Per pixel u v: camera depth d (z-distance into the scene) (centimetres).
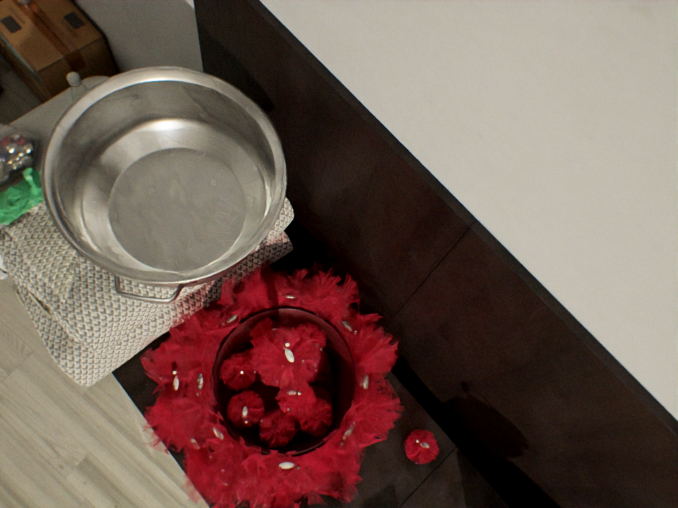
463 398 109.0
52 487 157.1
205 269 80.4
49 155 81.0
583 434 80.5
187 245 97.4
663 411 65.0
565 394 77.8
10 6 167.4
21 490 155.8
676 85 41.2
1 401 164.1
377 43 66.3
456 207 72.4
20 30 164.4
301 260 139.0
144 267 94.1
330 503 106.3
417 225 82.0
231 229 99.9
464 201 72.1
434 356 107.7
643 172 48.0
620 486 81.2
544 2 45.6
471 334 89.5
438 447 112.9
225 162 103.6
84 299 91.0
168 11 114.8
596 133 49.4
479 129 61.3
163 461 163.3
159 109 97.4
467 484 110.8
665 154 45.3
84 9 170.7
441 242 79.5
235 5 85.4
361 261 107.9
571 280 64.7
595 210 55.1
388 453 111.2
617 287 59.3
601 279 60.5
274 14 81.4
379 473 109.5
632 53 42.3
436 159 71.3
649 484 74.7
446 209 73.3
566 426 83.1
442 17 55.5
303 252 133.7
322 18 72.3
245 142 100.4
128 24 143.3
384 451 111.3
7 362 168.6
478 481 111.3
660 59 40.9
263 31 83.4
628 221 52.6
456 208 72.3
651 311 57.5
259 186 100.6
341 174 91.7
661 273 53.3
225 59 100.8
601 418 74.2
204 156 103.5
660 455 68.7
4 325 172.7
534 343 76.1
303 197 111.7
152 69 88.7
